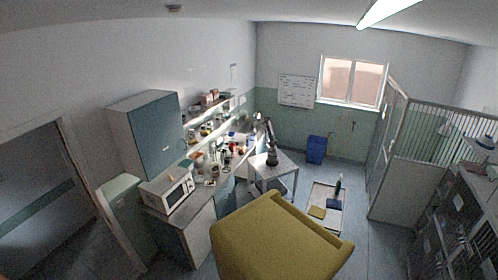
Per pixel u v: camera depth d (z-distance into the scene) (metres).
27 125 0.985
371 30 3.105
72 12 0.758
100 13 0.972
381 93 3.545
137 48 1.687
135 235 2.036
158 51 1.920
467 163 1.947
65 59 1.143
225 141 3.314
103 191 1.624
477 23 0.752
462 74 2.725
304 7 1.312
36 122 1.037
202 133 2.643
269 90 4.335
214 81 2.961
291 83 4.071
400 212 2.756
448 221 1.590
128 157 1.680
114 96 1.587
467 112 1.875
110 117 1.528
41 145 1.974
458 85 2.837
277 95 4.297
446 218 1.771
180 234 1.976
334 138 4.254
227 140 3.343
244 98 3.836
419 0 0.619
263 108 4.582
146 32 1.728
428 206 2.535
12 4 0.383
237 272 1.253
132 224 1.984
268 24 3.715
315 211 2.159
